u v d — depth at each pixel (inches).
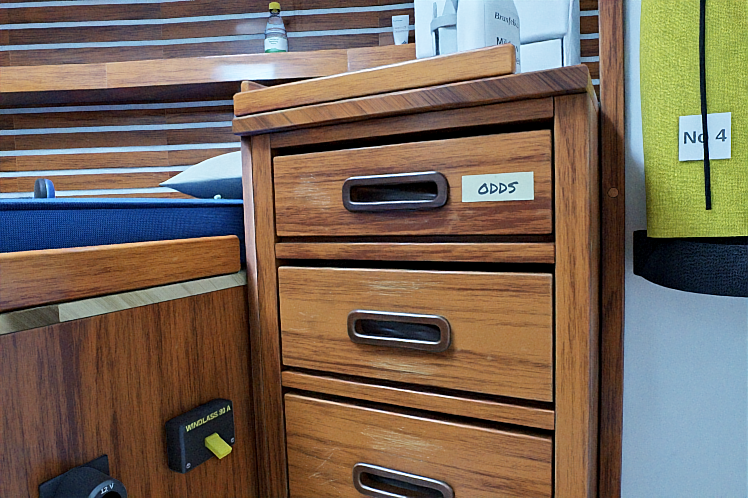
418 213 18.83
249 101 21.60
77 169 58.95
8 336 14.19
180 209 21.09
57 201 17.04
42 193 40.44
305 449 22.27
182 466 18.83
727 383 19.80
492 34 22.70
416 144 18.64
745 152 16.62
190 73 51.50
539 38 32.61
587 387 16.47
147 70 51.68
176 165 59.32
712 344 19.96
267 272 22.48
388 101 18.53
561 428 16.96
